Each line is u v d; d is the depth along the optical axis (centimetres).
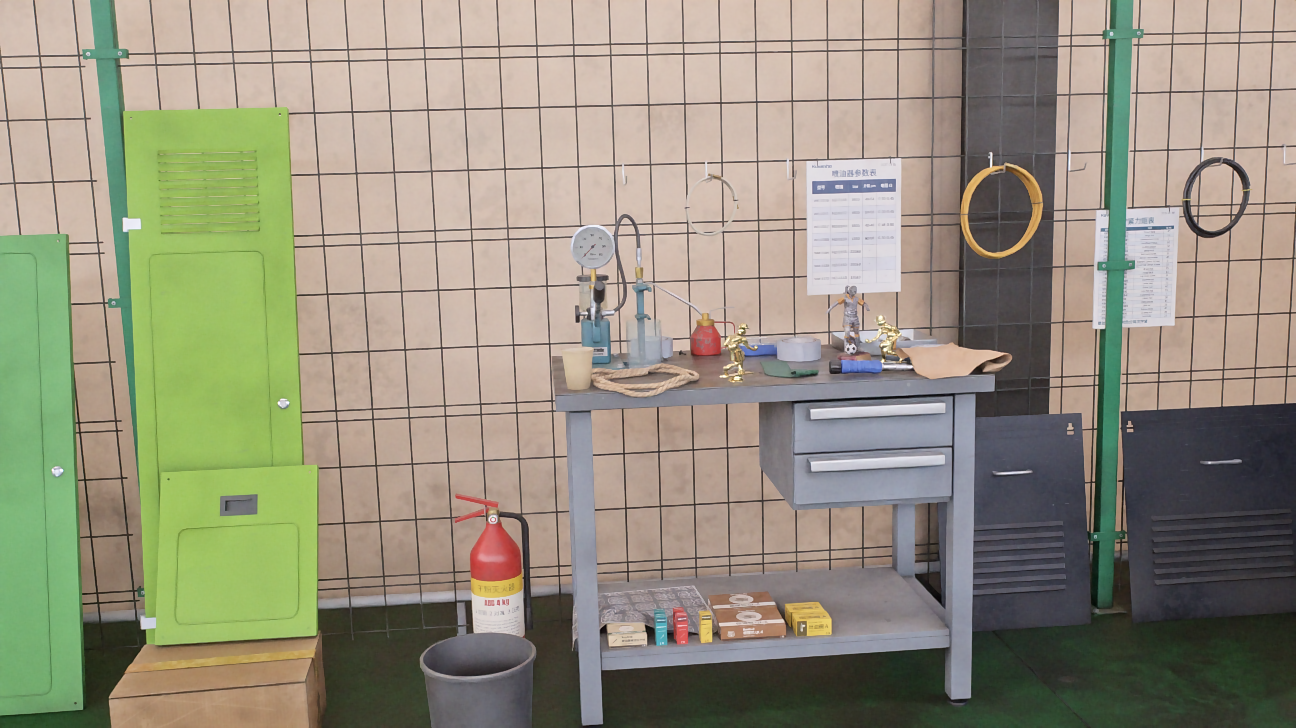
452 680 248.3
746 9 358.6
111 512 364.2
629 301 369.2
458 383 367.9
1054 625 338.4
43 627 301.7
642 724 286.2
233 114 303.3
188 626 290.6
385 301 361.8
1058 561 338.7
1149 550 340.4
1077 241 379.9
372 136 354.1
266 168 304.0
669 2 355.9
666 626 282.8
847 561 389.7
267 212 304.0
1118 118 326.7
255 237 303.7
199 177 302.2
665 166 363.7
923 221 374.4
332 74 350.1
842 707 292.1
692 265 369.3
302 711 269.8
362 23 348.5
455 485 373.0
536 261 364.4
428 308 363.3
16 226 348.0
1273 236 386.1
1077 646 324.4
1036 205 321.4
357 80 351.1
